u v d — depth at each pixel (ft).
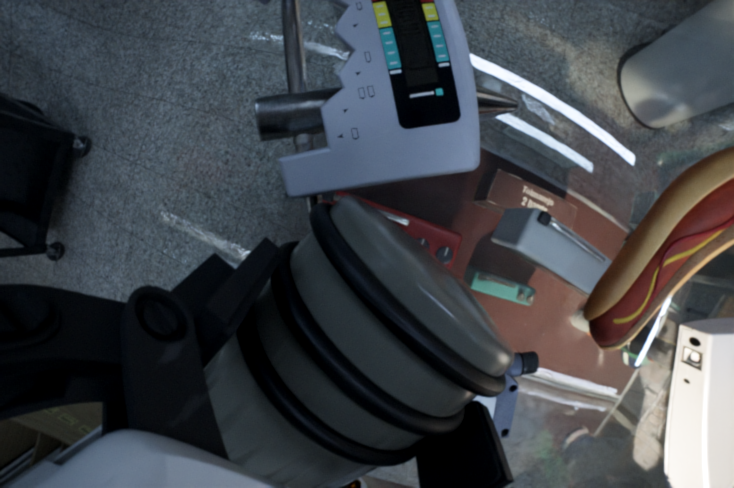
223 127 3.612
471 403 0.341
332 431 0.243
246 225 3.727
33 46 3.702
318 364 0.232
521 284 1.836
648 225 0.384
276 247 0.271
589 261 0.956
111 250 3.963
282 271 0.283
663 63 2.385
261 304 0.299
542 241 0.964
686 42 2.207
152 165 3.746
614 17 2.959
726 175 0.337
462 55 0.268
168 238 3.839
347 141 0.316
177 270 3.879
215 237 3.777
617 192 3.296
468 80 0.277
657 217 0.374
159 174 3.751
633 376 2.061
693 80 2.227
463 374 0.220
